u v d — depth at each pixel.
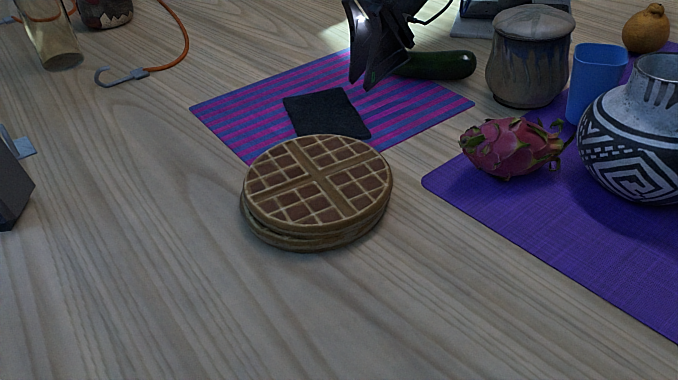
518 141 0.604
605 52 0.706
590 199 0.615
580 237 0.569
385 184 0.603
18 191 0.646
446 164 0.685
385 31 0.729
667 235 0.563
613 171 0.559
